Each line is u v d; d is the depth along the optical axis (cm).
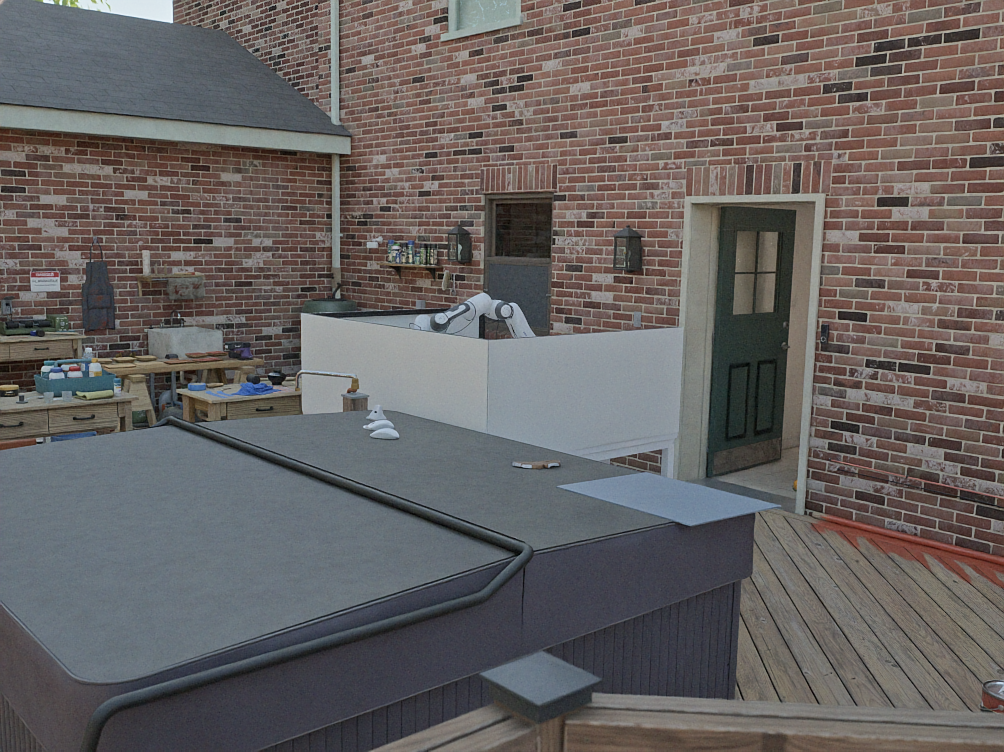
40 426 521.3
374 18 972.5
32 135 853.1
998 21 538.0
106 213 902.5
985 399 559.9
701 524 294.2
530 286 840.9
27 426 517.0
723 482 734.9
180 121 901.6
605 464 366.7
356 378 476.1
